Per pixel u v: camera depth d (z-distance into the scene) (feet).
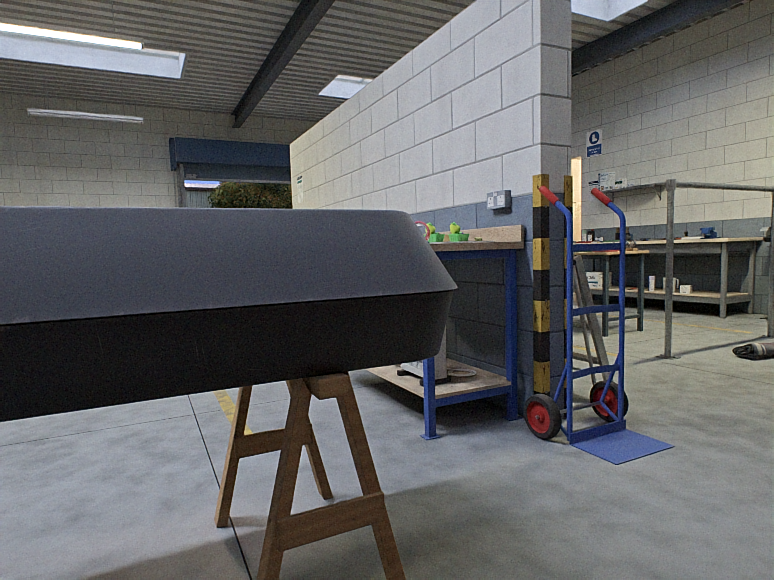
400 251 3.806
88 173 27.893
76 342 2.814
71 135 27.421
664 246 19.940
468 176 9.221
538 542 4.758
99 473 6.611
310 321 3.429
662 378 10.370
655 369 11.126
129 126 28.645
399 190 11.668
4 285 2.677
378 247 3.738
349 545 4.807
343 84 28.311
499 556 4.561
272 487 6.057
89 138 27.806
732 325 16.570
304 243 3.499
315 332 3.466
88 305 2.806
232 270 3.218
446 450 7.006
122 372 2.962
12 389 2.729
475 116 8.911
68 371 2.831
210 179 30.536
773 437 7.100
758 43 18.339
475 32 8.752
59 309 2.741
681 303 21.632
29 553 4.842
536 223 7.701
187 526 5.238
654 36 19.402
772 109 18.079
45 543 5.005
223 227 3.300
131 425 8.483
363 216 3.786
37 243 2.816
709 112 20.055
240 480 6.273
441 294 3.889
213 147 29.638
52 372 2.796
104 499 5.888
